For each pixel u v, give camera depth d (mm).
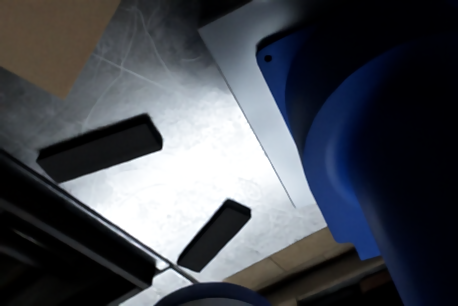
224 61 238
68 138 288
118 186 319
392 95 168
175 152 299
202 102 273
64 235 324
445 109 148
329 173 199
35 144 290
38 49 244
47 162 292
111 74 258
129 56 250
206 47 248
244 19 223
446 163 129
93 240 344
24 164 302
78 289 434
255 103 257
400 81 167
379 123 166
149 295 415
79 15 232
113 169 307
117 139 281
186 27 240
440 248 115
